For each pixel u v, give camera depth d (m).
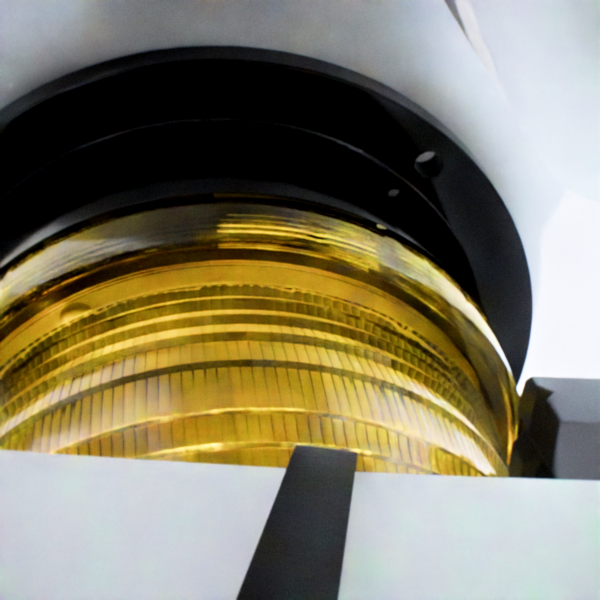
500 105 0.190
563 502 0.090
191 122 0.178
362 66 0.183
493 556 0.081
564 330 0.220
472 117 0.190
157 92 0.175
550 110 0.097
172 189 0.163
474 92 0.188
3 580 0.073
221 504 0.085
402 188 0.185
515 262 0.202
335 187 0.170
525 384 0.145
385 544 0.082
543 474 0.137
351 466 0.091
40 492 0.084
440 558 0.080
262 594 0.060
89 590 0.073
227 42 0.177
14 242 0.167
